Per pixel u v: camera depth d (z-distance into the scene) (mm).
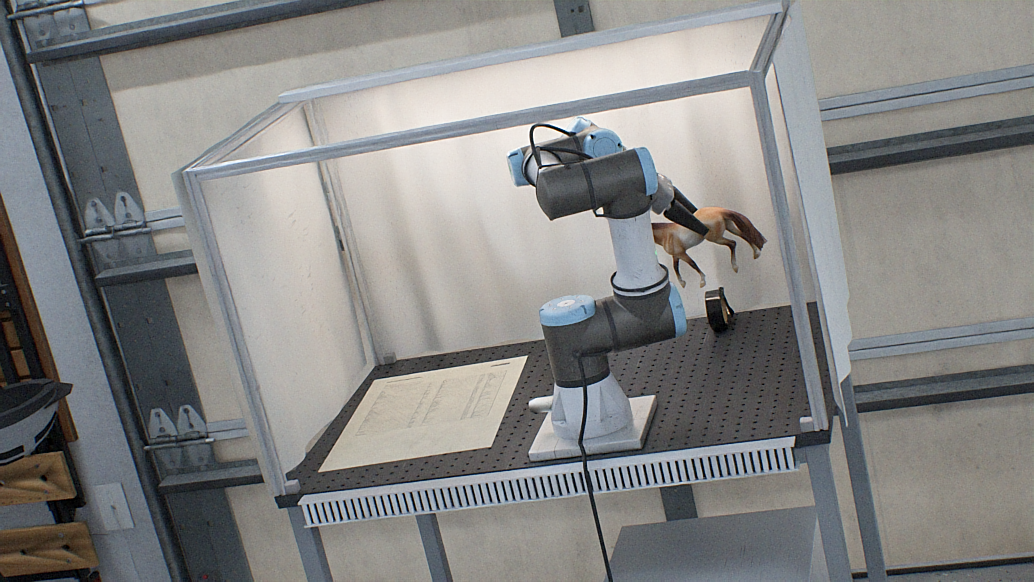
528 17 3713
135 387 4209
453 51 3773
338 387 3222
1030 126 3529
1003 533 3862
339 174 3318
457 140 3261
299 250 3158
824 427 2630
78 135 4021
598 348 2743
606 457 2719
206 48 3895
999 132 3538
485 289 3341
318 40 3832
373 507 2799
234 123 3940
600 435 2756
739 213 2970
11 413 3532
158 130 3986
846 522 3935
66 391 3641
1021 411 3762
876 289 3743
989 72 3534
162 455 4255
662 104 3151
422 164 3280
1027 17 3492
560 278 3299
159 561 4432
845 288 3143
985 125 3567
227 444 4219
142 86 3959
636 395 2942
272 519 4261
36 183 4154
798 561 2994
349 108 3280
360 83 3085
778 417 2718
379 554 4227
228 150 2842
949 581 3863
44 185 4151
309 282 3179
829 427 2642
